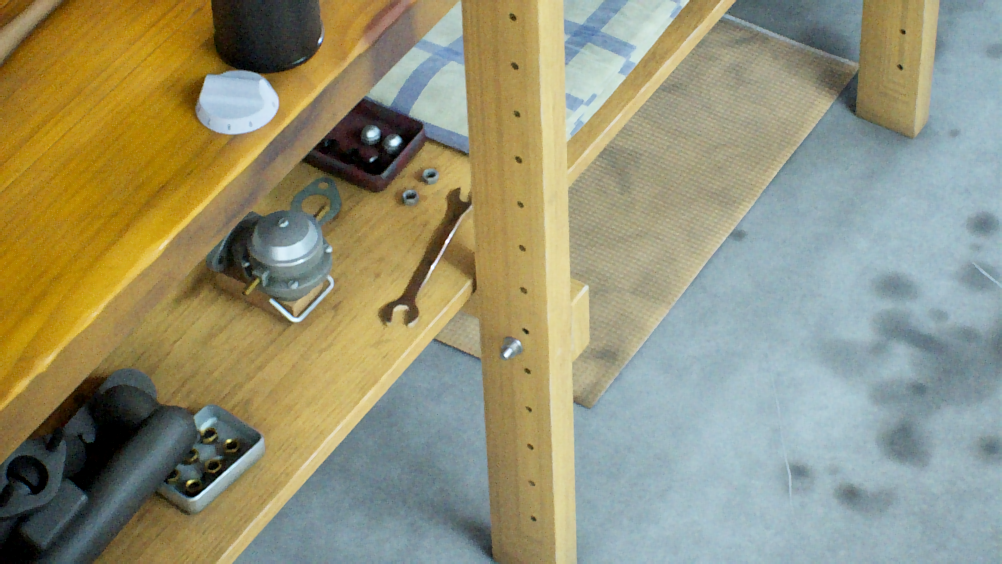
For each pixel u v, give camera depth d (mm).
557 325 2322
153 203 1656
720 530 2598
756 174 2925
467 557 2581
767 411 2700
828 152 2952
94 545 2075
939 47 3066
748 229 2874
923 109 2953
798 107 2995
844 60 3048
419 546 2591
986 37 3076
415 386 2731
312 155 2416
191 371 2264
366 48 1756
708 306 2799
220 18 1720
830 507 2614
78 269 1619
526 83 2133
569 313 2335
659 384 2727
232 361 2271
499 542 2552
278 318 2304
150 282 1634
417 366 2750
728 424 2689
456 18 2547
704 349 2758
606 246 2856
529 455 2439
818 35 3083
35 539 2033
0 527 2031
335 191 2406
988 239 2857
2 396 1550
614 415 2700
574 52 2503
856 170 2932
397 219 2382
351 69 1748
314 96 1722
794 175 2929
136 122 1706
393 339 2285
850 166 2936
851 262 2838
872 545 2581
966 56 3055
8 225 1645
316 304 2300
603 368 2739
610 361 2745
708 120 2984
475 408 2710
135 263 1621
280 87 1726
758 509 2614
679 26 2550
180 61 1745
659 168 2935
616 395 2718
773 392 2717
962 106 2998
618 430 2687
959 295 2803
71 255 1627
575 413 2703
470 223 2377
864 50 2923
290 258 2249
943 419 2687
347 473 2655
